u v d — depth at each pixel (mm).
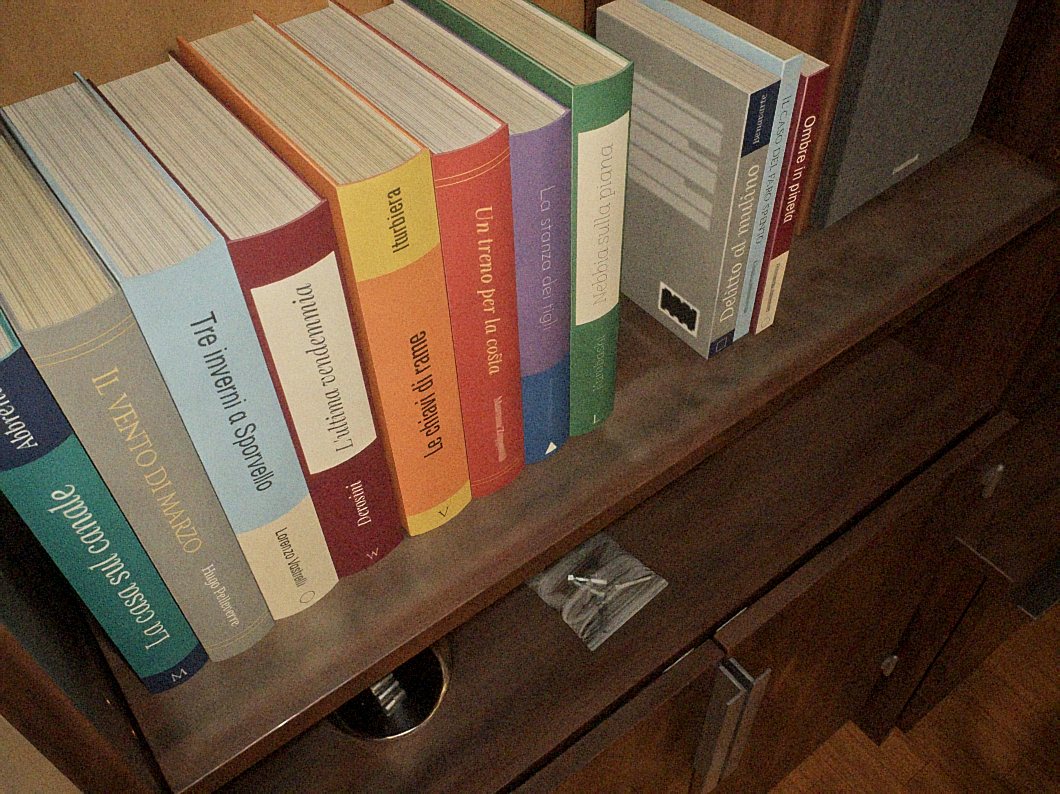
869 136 621
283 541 439
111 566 382
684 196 532
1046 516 1043
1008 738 1381
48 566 475
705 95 480
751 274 563
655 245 577
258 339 365
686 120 500
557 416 524
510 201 402
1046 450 1103
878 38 558
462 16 431
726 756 833
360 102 384
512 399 487
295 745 675
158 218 339
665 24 502
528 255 429
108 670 473
